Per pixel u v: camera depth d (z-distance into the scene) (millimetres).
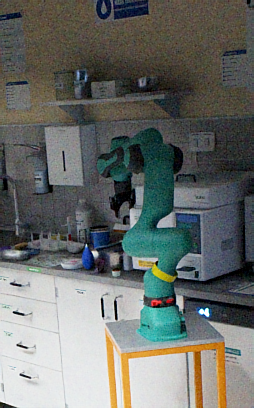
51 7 4754
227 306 3608
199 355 3687
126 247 3379
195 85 4178
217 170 4113
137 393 4141
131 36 4393
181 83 4236
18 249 4827
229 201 3728
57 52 4803
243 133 4036
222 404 3378
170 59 4250
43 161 5040
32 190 5235
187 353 3854
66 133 4735
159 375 4001
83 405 4466
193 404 3889
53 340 4512
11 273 4633
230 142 4100
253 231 3717
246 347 3587
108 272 4142
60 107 4672
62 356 4491
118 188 3945
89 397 4413
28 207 5302
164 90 4222
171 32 4208
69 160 4770
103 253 4222
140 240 3345
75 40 4682
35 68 4964
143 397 4117
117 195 3965
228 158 4130
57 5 4717
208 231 3680
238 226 3792
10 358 4838
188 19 4119
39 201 5212
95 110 4699
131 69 4445
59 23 4739
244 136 4036
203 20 4060
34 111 5059
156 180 3317
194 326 3469
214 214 3684
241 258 3843
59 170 4850
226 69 4029
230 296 3542
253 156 4017
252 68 3565
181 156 3412
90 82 4533
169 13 4190
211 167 4215
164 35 4242
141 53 4372
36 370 4687
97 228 4770
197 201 3693
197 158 4264
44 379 4655
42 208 5208
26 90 5062
